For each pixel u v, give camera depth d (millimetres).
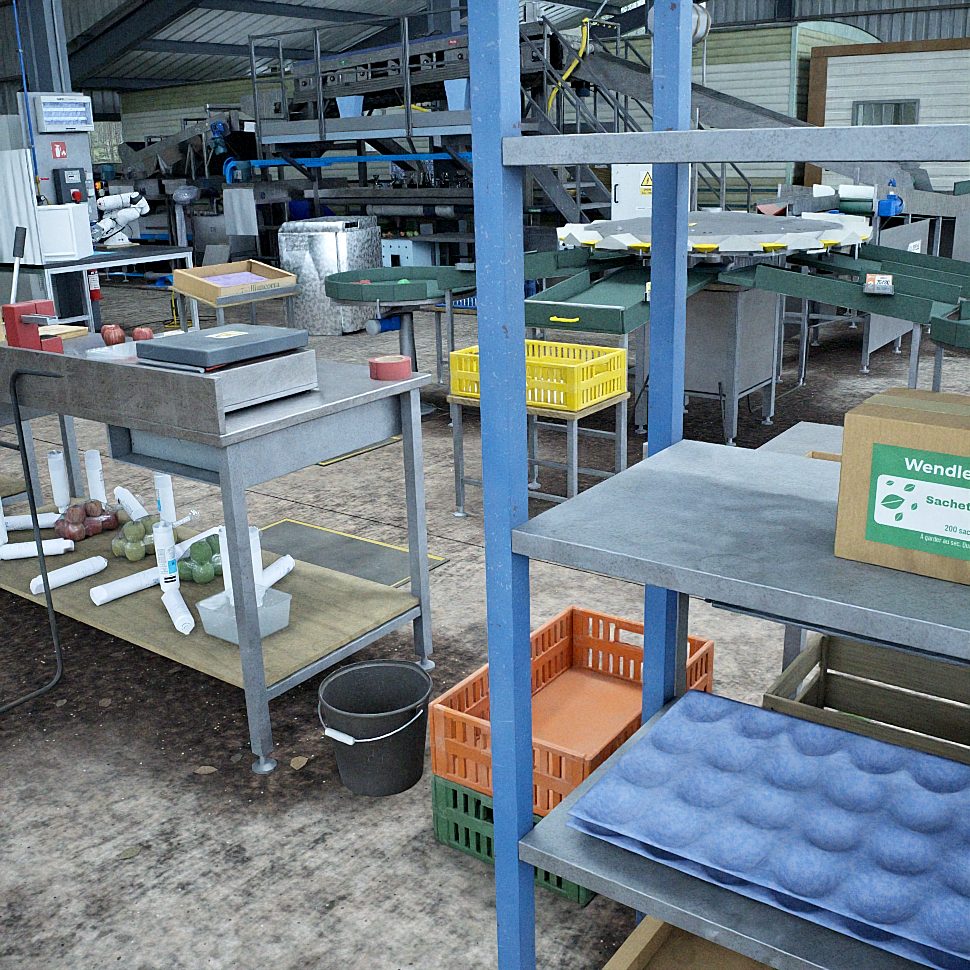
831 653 2135
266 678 2586
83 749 2728
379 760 2447
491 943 2014
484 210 1115
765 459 1450
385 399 2837
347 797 2497
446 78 10903
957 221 8436
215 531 3486
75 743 2757
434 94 11351
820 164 9048
